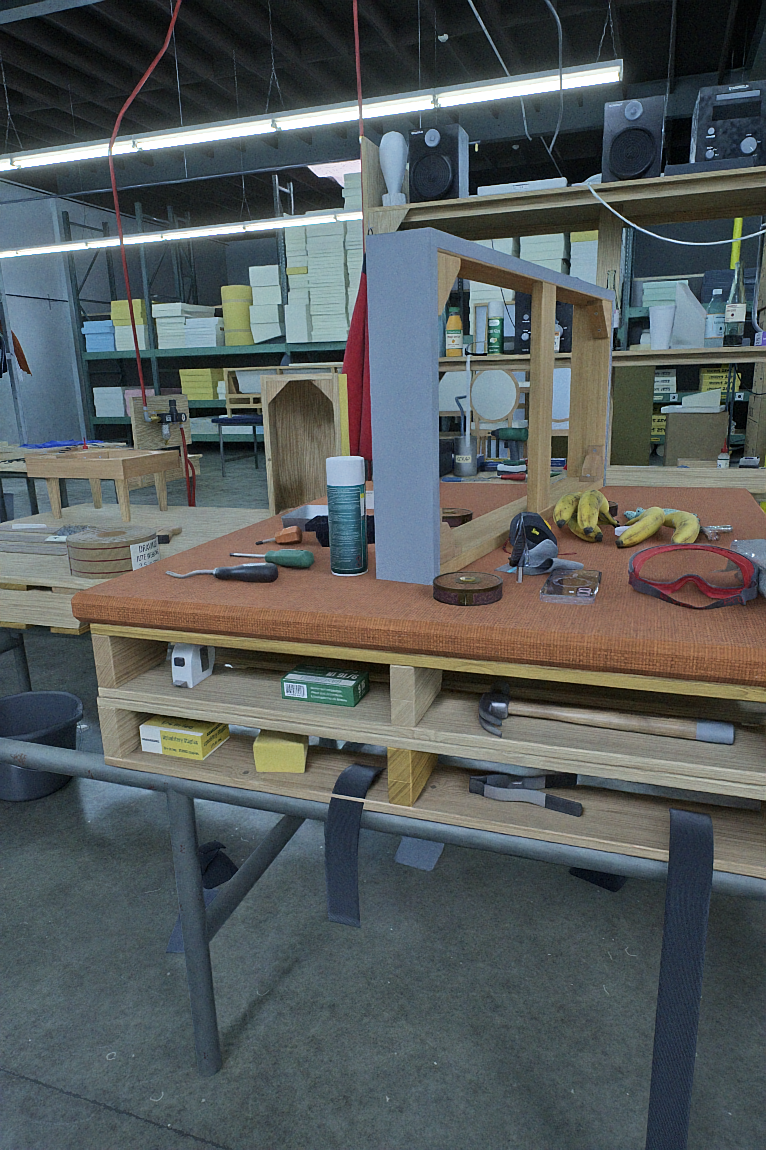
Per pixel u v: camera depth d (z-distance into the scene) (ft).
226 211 58.026
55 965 5.303
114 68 31.532
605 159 8.896
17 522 8.618
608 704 3.748
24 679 9.365
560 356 9.319
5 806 7.321
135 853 6.533
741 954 5.229
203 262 60.994
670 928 3.139
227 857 6.231
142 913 5.795
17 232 43.487
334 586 3.807
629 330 36.407
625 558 4.205
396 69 33.097
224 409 46.024
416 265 3.407
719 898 5.783
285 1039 4.658
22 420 17.032
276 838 5.052
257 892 5.994
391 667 3.316
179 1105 4.255
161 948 5.432
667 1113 3.328
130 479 12.048
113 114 37.306
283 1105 4.237
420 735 3.358
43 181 44.836
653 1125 3.364
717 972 5.080
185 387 41.738
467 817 3.378
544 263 33.717
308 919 5.680
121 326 41.901
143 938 5.535
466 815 3.390
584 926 5.530
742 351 8.753
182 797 3.939
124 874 6.259
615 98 35.148
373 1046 4.592
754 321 10.477
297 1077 4.404
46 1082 4.419
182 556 4.550
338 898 3.595
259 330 39.106
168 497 26.453
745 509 5.530
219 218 60.725
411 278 3.433
